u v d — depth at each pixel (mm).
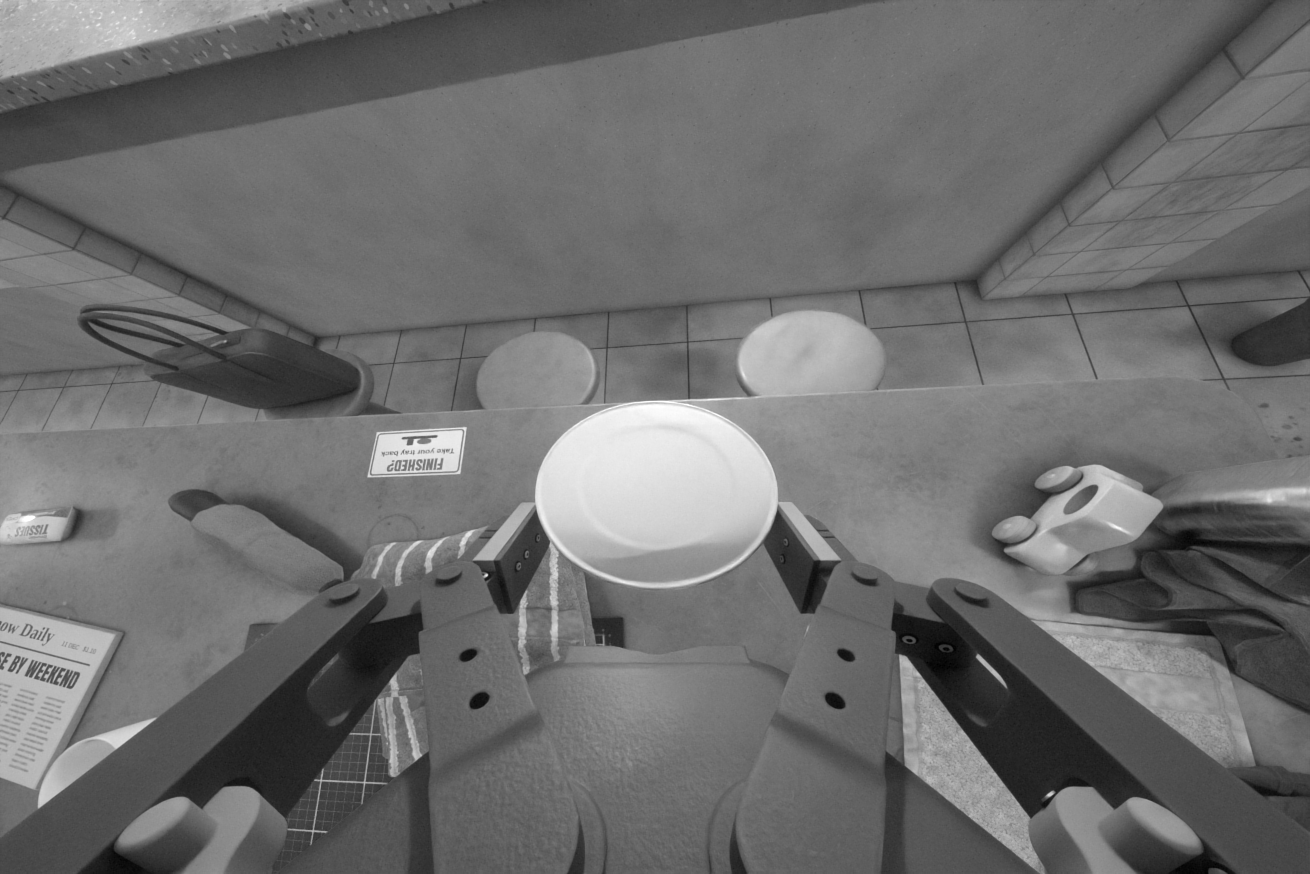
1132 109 707
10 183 866
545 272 1163
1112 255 978
